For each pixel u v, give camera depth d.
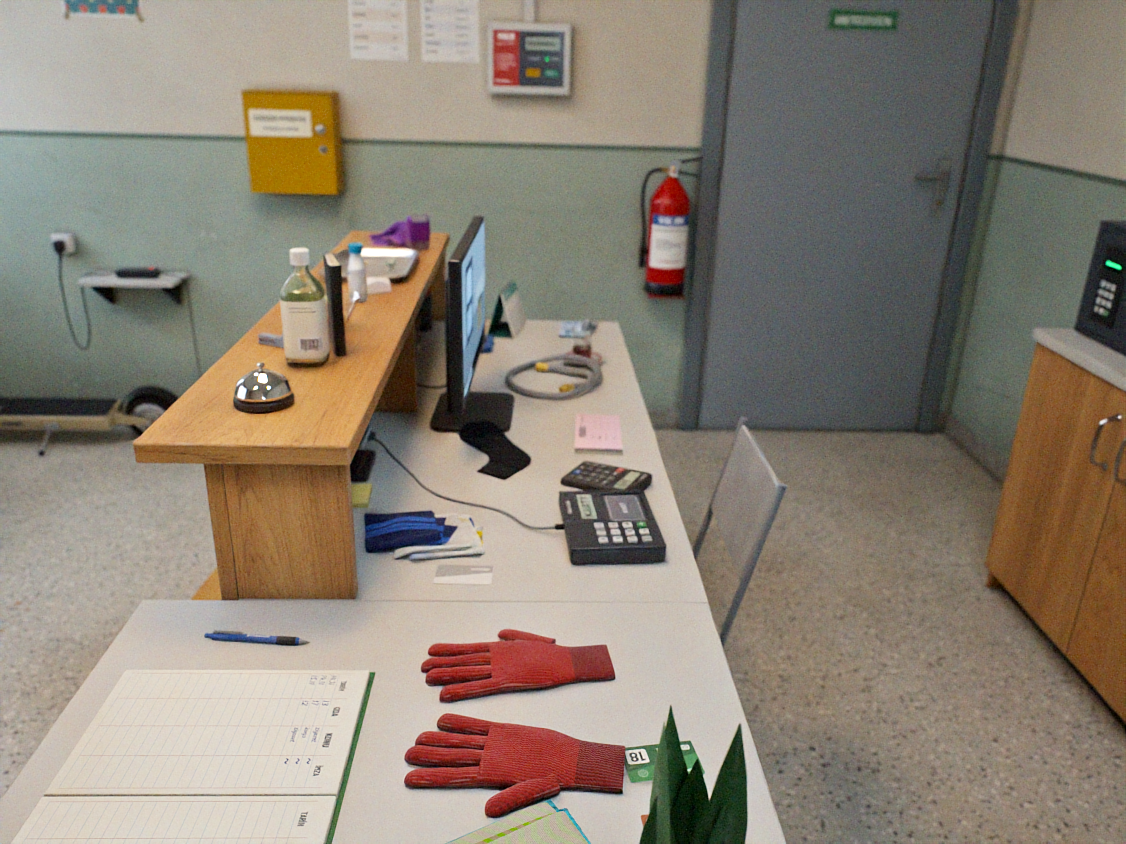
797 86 3.397
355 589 1.292
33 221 3.515
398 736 1.037
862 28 3.322
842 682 2.334
